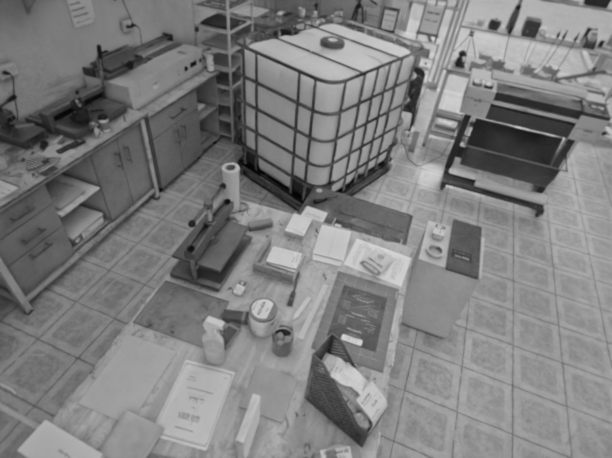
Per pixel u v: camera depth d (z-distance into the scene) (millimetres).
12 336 2374
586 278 3097
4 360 2263
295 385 1506
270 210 2243
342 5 5288
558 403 2332
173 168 3445
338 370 1280
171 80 3242
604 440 2195
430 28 4810
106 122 2604
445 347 2548
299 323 1713
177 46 3475
